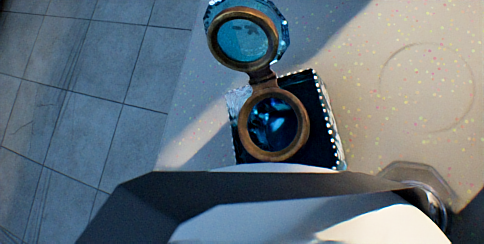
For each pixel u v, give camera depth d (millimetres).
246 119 213
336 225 52
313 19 262
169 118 288
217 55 214
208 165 262
